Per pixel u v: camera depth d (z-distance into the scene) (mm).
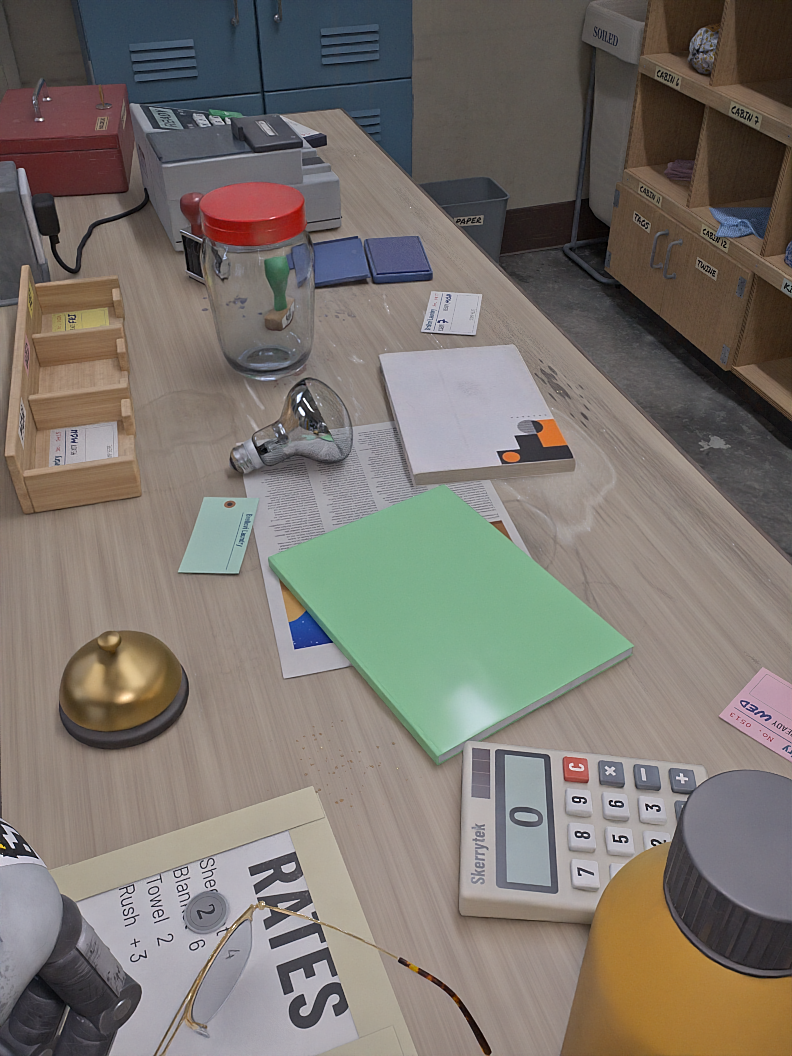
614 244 3002
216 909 530
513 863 527
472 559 741
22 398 846
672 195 2713
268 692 654
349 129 1596
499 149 3169
